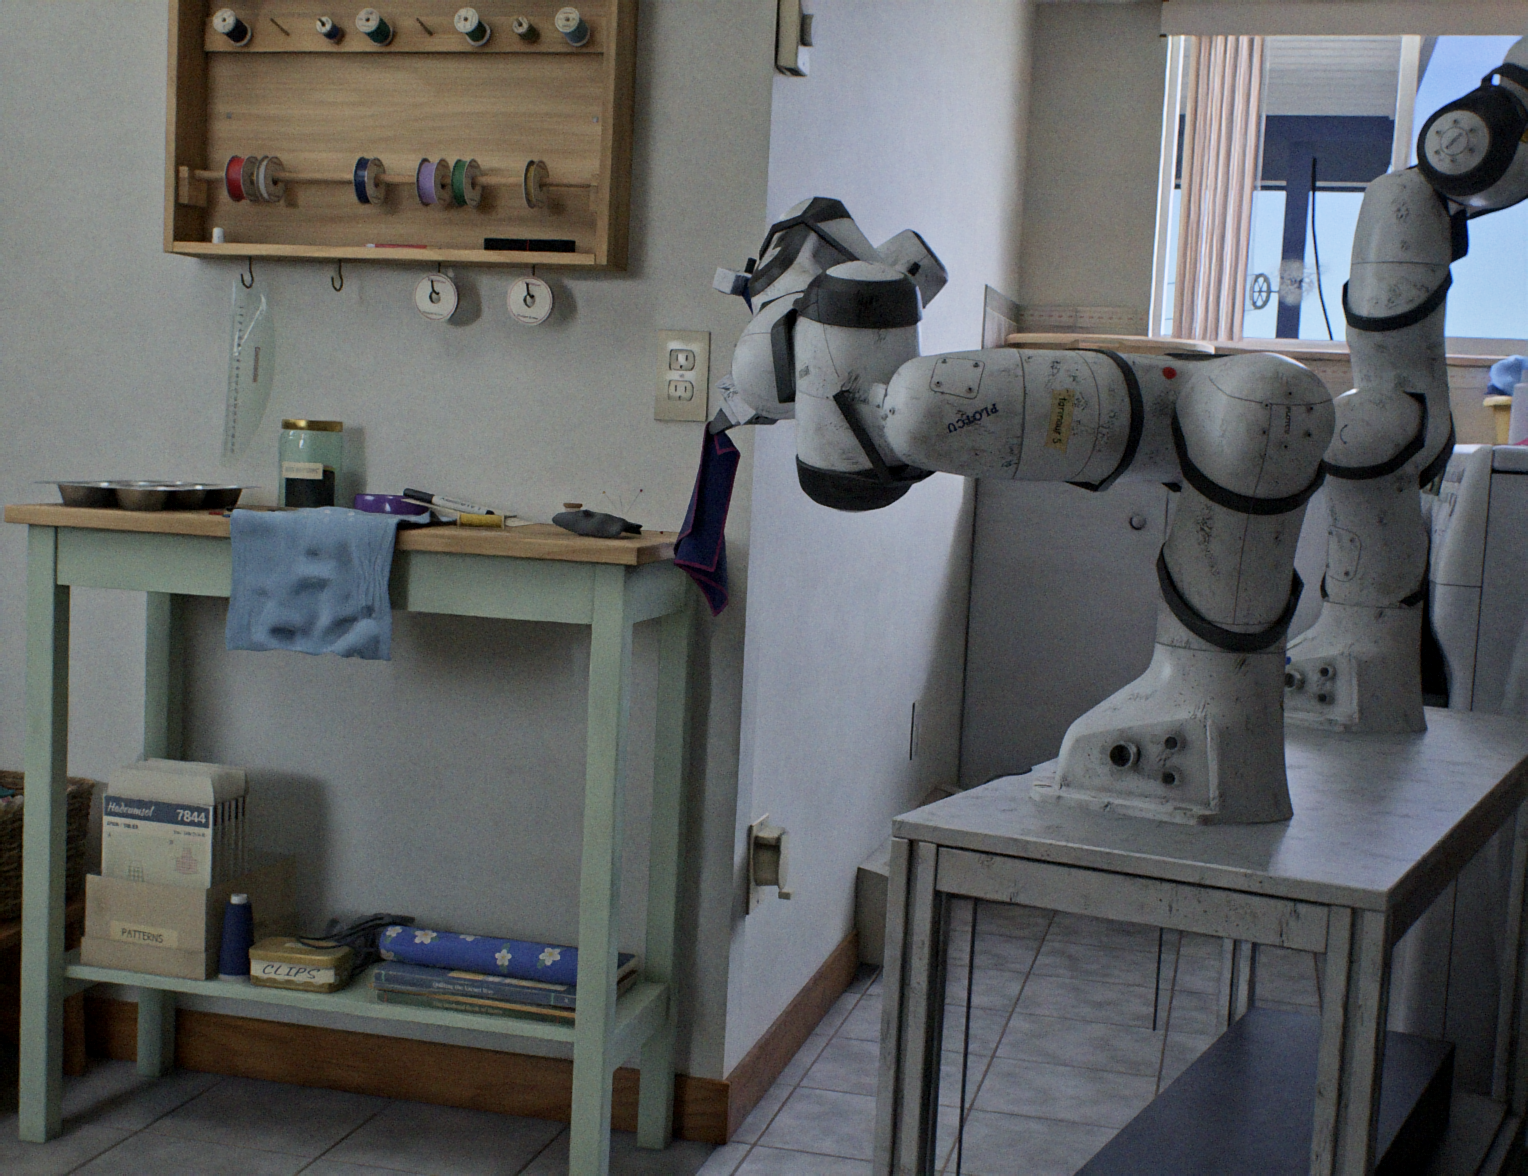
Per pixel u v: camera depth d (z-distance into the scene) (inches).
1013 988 134.32
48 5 106.84
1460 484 104.77
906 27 130.86
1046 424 63.53
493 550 88.29
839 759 126.46
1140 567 175.99
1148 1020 128.41
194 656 107.80
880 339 65.78
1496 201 86.17
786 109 100.53
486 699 103.77
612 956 89.89
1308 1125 80.11
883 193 127.22
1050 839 60.36
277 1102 105.12
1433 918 105.48
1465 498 103.63
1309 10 188.98
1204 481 63.41
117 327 107.36
